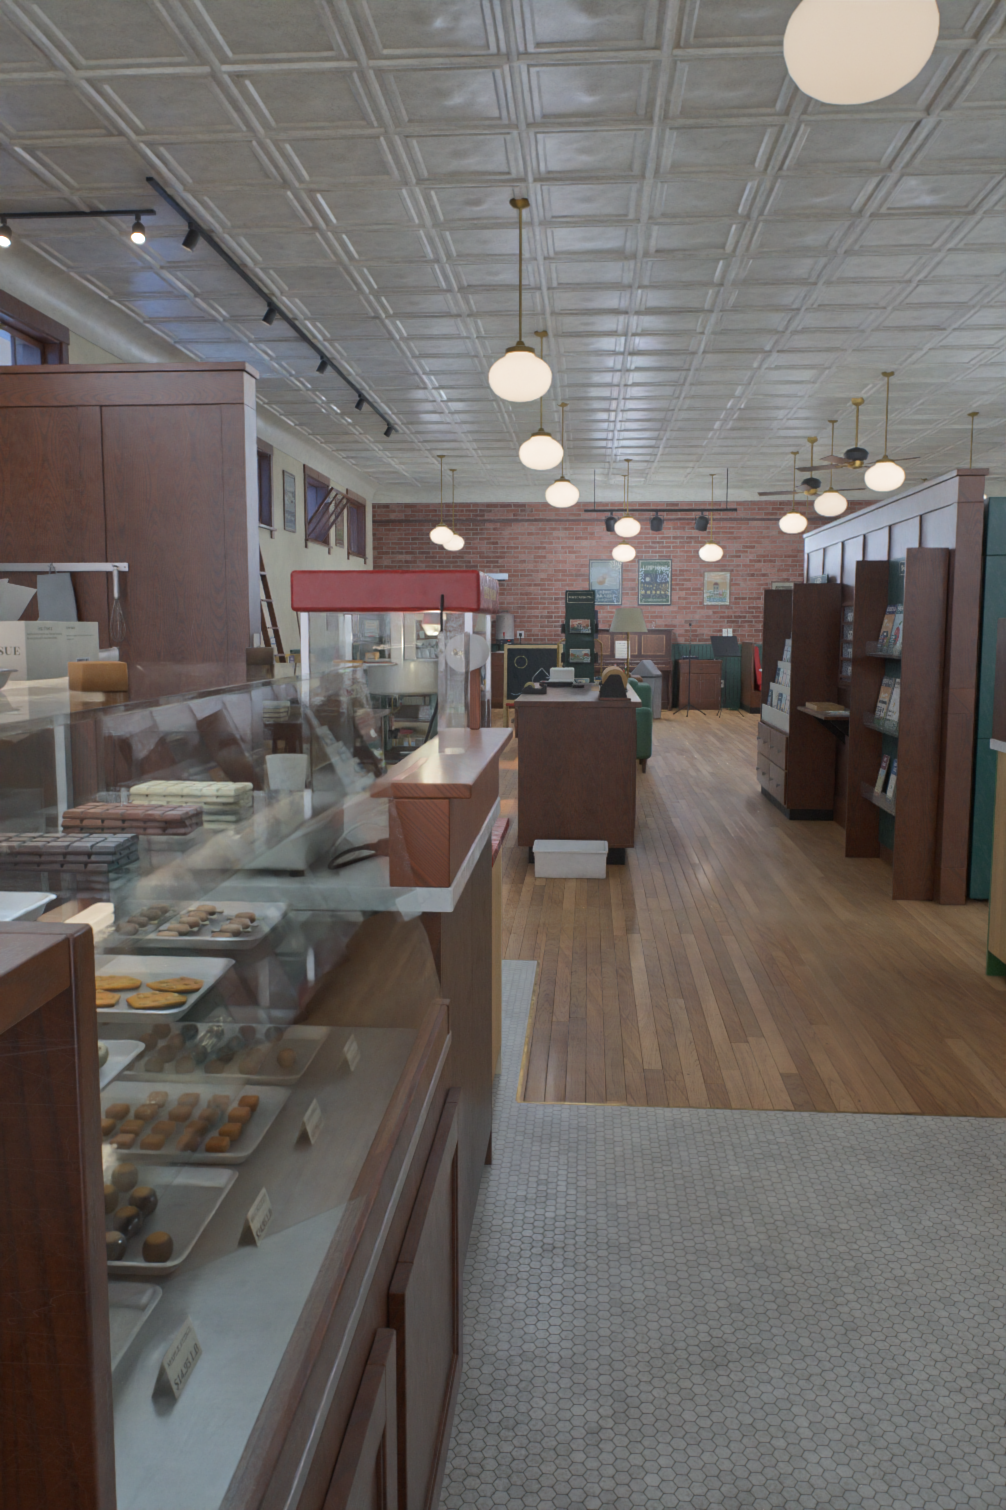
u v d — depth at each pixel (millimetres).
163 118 5043
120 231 6495
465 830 1963
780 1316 2169
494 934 3046
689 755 11648
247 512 4228
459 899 2022
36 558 4310
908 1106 3123
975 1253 2388
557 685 7609
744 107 4941
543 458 8669
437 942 1769
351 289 7576
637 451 14539
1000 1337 2106
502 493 18271
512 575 18446
